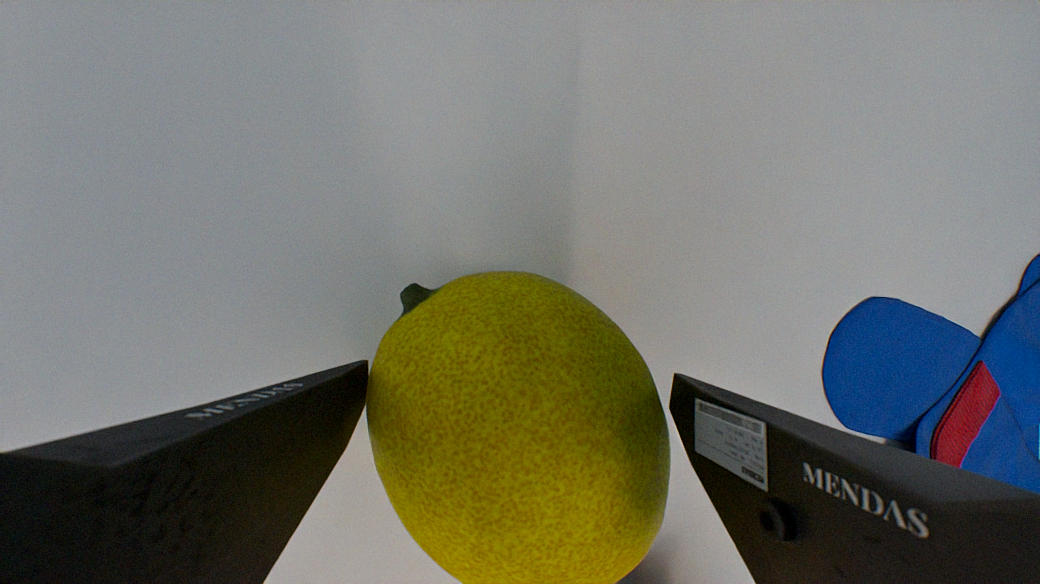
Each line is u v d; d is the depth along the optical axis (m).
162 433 0.051
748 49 0.158
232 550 0.058
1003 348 0.230
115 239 0.103
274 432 0.065
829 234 0.185
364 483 0.130
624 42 0.141
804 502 0.058
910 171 0.198
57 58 0.095
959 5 0.195
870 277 0.197
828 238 0.185
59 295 0.100
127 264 0.104
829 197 0.182
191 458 0.051
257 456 0.062
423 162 0.124
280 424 0.066
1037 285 0.240
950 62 0.198
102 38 0.097
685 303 0.163
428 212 0.127
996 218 0.226
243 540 0.060
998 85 0.212
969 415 0.229
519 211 0.136
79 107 0.097
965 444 0.231
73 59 0.096
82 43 0.096
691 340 0.166
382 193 0.122
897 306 0.204
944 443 0.223
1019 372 0.231
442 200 0.128
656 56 0.146
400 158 0.122
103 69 0.098
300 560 0.127
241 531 0.060
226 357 0.114
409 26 0.119
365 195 0.120
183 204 0.106
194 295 0.109
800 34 0.166
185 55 0.103
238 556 0.060
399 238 0.125
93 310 0.103
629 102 0.144
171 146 0.104
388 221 0.123
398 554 0.137
